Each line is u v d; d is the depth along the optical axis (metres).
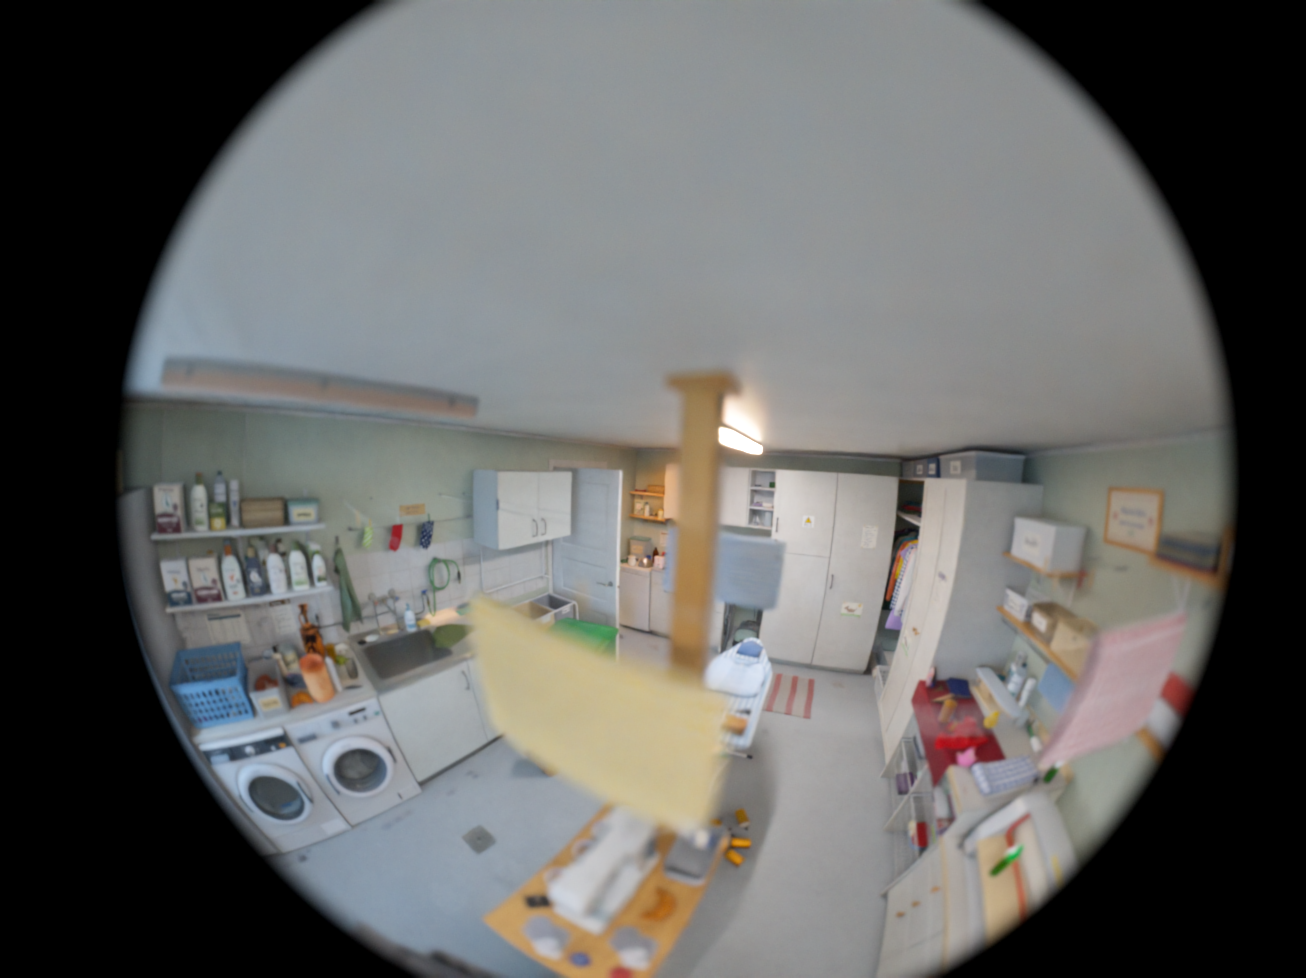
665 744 0.346
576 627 2.234
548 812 1.173
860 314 0.377
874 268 0.267
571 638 0.430
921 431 1.223
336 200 0.109
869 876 0.621
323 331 0.334
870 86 0.073
